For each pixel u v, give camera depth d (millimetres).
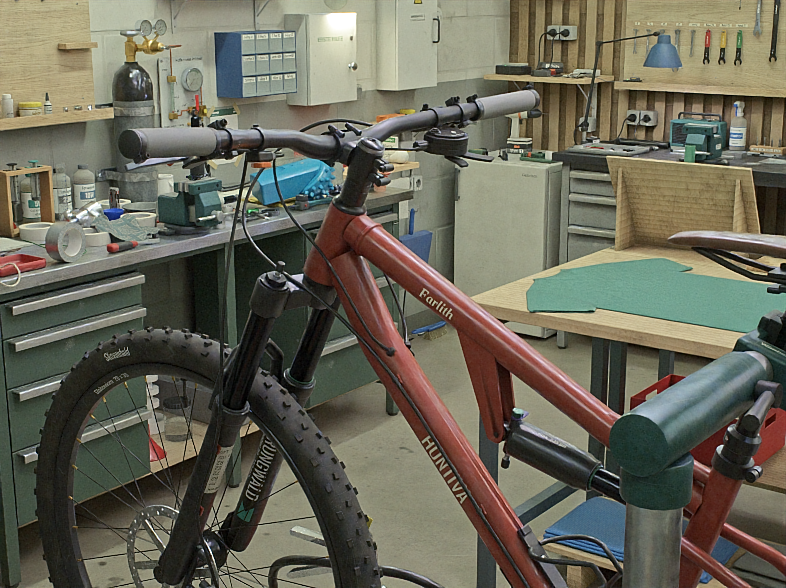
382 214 4618
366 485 4209
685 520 3623
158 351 1834
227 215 3850
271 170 4304
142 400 3783
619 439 1037
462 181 5943
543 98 6269
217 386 1717
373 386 5243
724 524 1402
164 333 1845
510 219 5821
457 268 6064
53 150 4156
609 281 3383
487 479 1547
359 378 4658
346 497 1694
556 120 6237
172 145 1279
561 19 6107
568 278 3411
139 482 4240
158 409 4456
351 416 4881
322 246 1600
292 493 4145
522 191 5751
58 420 2028
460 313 1498
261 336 1627
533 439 1474
